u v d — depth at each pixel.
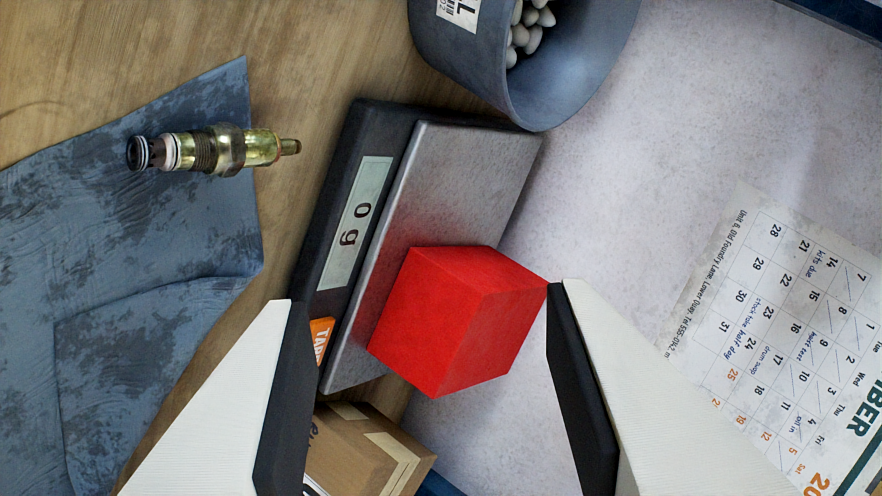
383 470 0.708
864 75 0.633
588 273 0.813
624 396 0.073
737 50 0.701
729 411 0.736
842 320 0.666
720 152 0.722
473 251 0.745
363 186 0.589
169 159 0.432
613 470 0.069
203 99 0.460
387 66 0.593
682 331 0.759
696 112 0.731
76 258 0.437
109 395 0.514
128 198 0.450
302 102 0.537
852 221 0.654
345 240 0.606
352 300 0.652
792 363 0.697
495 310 0.670
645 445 0.066
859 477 0.662
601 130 0.790
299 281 0.610
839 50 0.644
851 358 0.663
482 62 0.543
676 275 0.759
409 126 0.599
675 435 0.067
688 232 0.748
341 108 0.575
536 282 0.737
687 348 0.757
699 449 0.065
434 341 0.657
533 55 0.698
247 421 0.073
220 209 0.523
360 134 0.563
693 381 0.756
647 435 0.067
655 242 0.769
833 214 0.664
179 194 0.484
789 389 0.700
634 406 0.071
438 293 0.654
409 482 0.782
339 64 0.548
